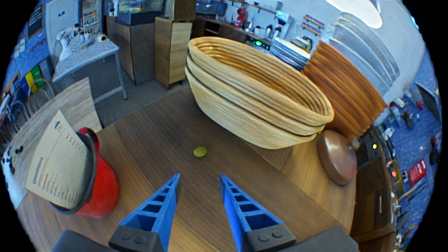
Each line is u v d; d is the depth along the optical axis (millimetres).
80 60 733
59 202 51
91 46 958
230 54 288
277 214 193
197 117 291
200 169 219
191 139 252
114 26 1410
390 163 596
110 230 112
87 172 113
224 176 114
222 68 167
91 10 1290
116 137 209
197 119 287
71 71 663
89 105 479
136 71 1582
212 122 292
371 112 251
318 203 217
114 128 218
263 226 58
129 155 197
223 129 287
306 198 222
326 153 281
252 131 228
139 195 164
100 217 109
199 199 187
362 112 273
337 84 297
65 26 937
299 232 172
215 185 207
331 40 263
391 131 900
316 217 195
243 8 1963
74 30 812
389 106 1022
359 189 841
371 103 237
